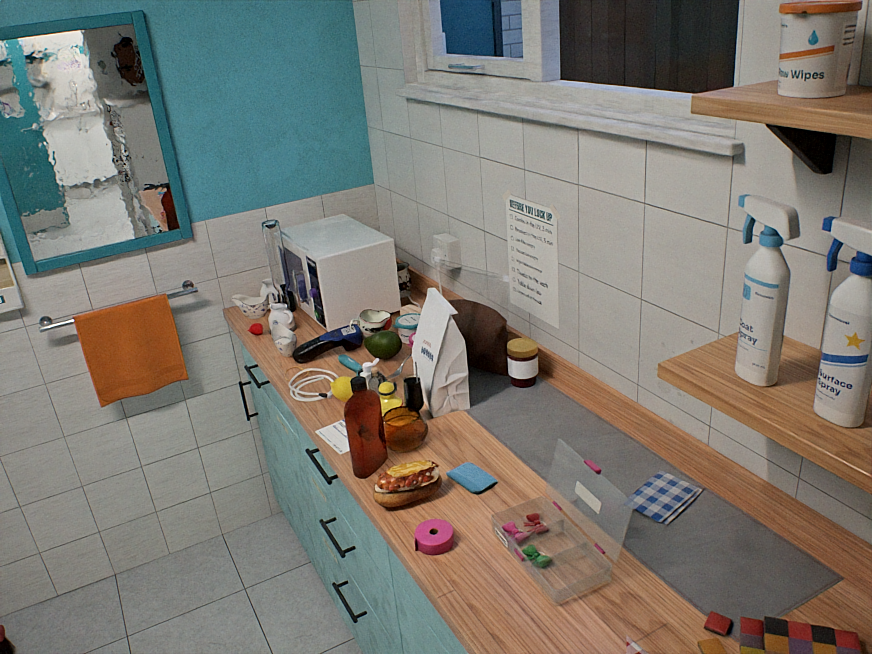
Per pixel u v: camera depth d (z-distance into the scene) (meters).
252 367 2.270
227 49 2.170
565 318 1.723
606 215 1.487
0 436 2.233
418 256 2.383
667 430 1.470
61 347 2.233
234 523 2.749
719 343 1.160
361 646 2.054
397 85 2.177
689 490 1.356
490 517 1.355
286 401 1.852
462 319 1.837
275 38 2.225
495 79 1.779
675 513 1.308
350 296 2.133
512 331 1.929
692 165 1.246
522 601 1.162
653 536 1.267
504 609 1.150
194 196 2.272
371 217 2.589
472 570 1.235
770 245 0.955
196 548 2.679
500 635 1.104
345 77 2.371
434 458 1.541
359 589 1.863
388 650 1.760
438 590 1.200
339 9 2.286
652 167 1.333
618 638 1.077
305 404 1.795
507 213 1.821
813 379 1.035
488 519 1.350
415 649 1.527
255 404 2.550
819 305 1.095
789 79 0.884
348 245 2.120
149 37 2.058
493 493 1.418
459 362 1.650
